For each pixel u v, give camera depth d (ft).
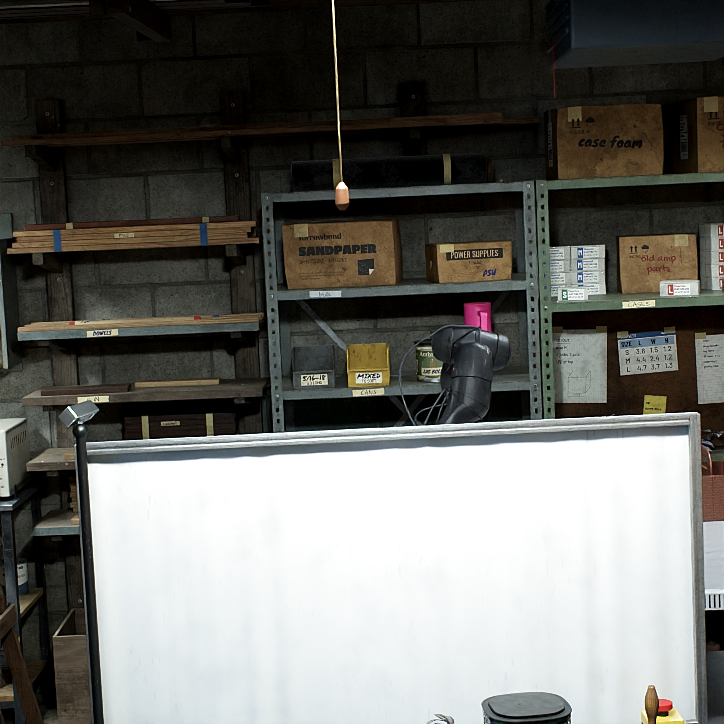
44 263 17.986
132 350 19.165
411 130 17.652
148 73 18.799
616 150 17.433
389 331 19.062
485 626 10.120
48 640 19.493
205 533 9.990
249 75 18.779
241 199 18.780
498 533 10.053
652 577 10.106
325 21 18.671
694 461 9.958
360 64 18.713
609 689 10.188
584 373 18.963
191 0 11.874
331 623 10.075
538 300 17.871
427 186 17.329
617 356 18.931
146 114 18.852
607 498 10.047
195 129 17.895
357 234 17.586
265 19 18.689
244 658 10.098
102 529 9.960
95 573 9.991
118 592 10.020
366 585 10.065
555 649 10.159
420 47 18.687
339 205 6.753
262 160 18.870
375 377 17.609
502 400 19.095
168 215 18.975
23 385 19.251
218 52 18.747
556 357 18.953
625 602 10.127
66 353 19.044
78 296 19.112
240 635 10.082
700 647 10.102
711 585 13.340
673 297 17.393
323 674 10.112
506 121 18.095
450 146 18.786
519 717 8.890
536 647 10.138
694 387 18.944
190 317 18.078
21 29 18.788
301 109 18.807
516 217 18.810
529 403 19.046
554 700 9.128
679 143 18.107
